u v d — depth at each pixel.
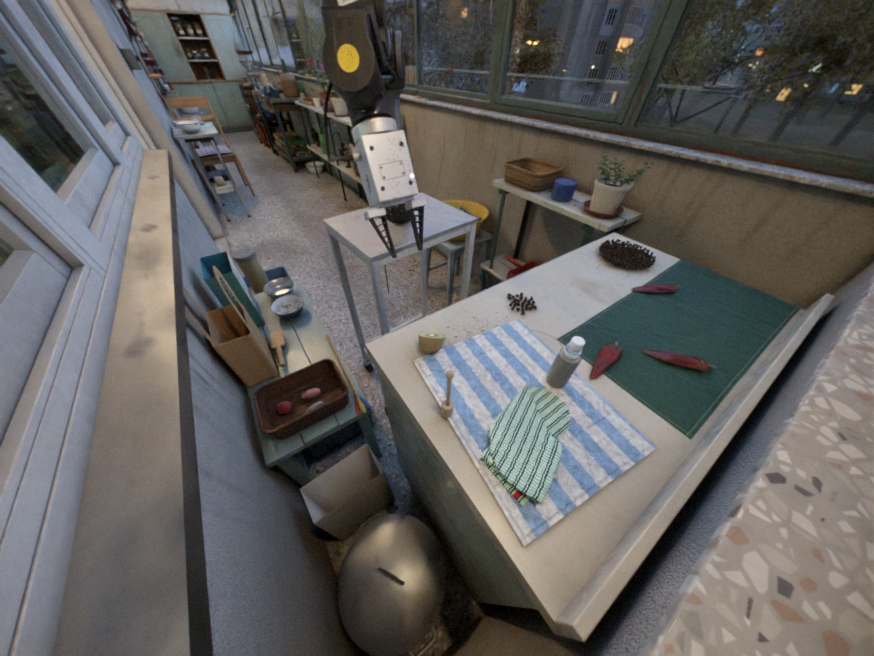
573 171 1.188
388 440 1.235
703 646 0.145
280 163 4.222
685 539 0.297
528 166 1.302
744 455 0.353
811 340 0.540
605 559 0.322
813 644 0.146
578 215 1.020
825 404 0.246
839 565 0.168
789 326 0.606
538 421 0.429
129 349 0.468
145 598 0.259
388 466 1.158
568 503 0.362
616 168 0.973
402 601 0.670
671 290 0.678
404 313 1.833
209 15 4.712
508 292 0.685
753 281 0.874
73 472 0.315
